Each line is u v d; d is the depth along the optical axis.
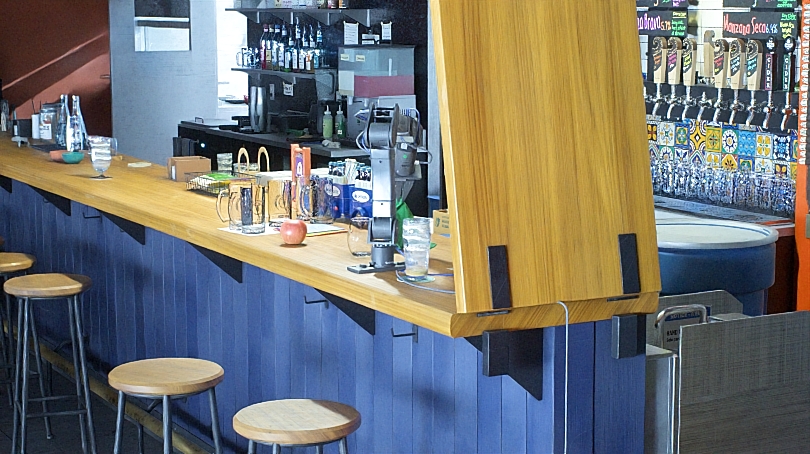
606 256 3.986
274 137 10.370
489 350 3.839
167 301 6.382
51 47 14.187
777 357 4.368
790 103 6.341
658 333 4.373
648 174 4.062
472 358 4.318
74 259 7.442
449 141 3.789
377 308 4.141
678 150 7.289
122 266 6.840
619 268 4.004
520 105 3.885
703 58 7.088
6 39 13.984
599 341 4.035
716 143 7.053
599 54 4.007
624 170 4.026
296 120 10.693
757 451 4.376
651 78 7.275
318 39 10.687
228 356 5.856
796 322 4.387
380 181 4.391
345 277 4.314
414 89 9.826
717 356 4.262
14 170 7.135
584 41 3.986
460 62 3.809
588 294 3.954
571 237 3.938
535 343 3.996
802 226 6.266
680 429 4.231
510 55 3.879
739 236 5.652
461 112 3.804
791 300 6.356
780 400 4.394
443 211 6.005
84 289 5.970
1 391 7.376
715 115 6.700
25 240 8.161
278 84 11.585
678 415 4.226
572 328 3.985
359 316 4.776
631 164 4.037
